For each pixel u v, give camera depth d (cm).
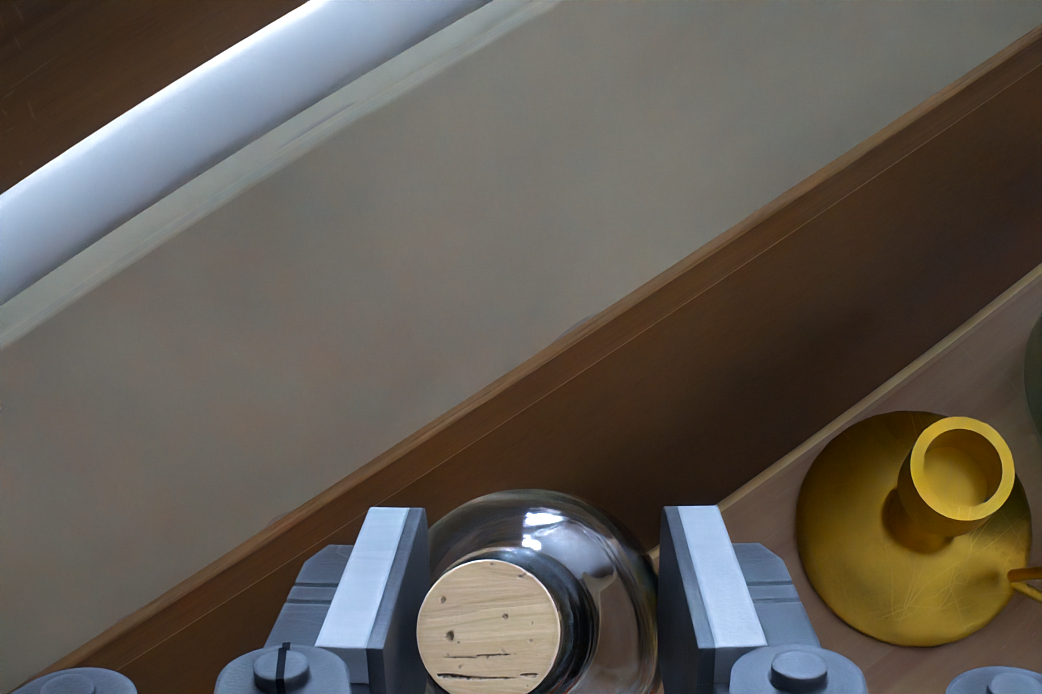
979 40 27.0
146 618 25.3
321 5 15.0
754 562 12.1
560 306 25.1
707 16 19.2
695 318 32.7
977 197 40.5
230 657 32.9
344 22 14.9
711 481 50.6
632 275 26.0
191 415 19.8
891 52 24.6
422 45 16.4
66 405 17.3
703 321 33.3
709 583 10.8
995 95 30.8
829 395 51.2
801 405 49.4
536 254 22.5
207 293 17.3
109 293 15.9
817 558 33.3
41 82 33.4
